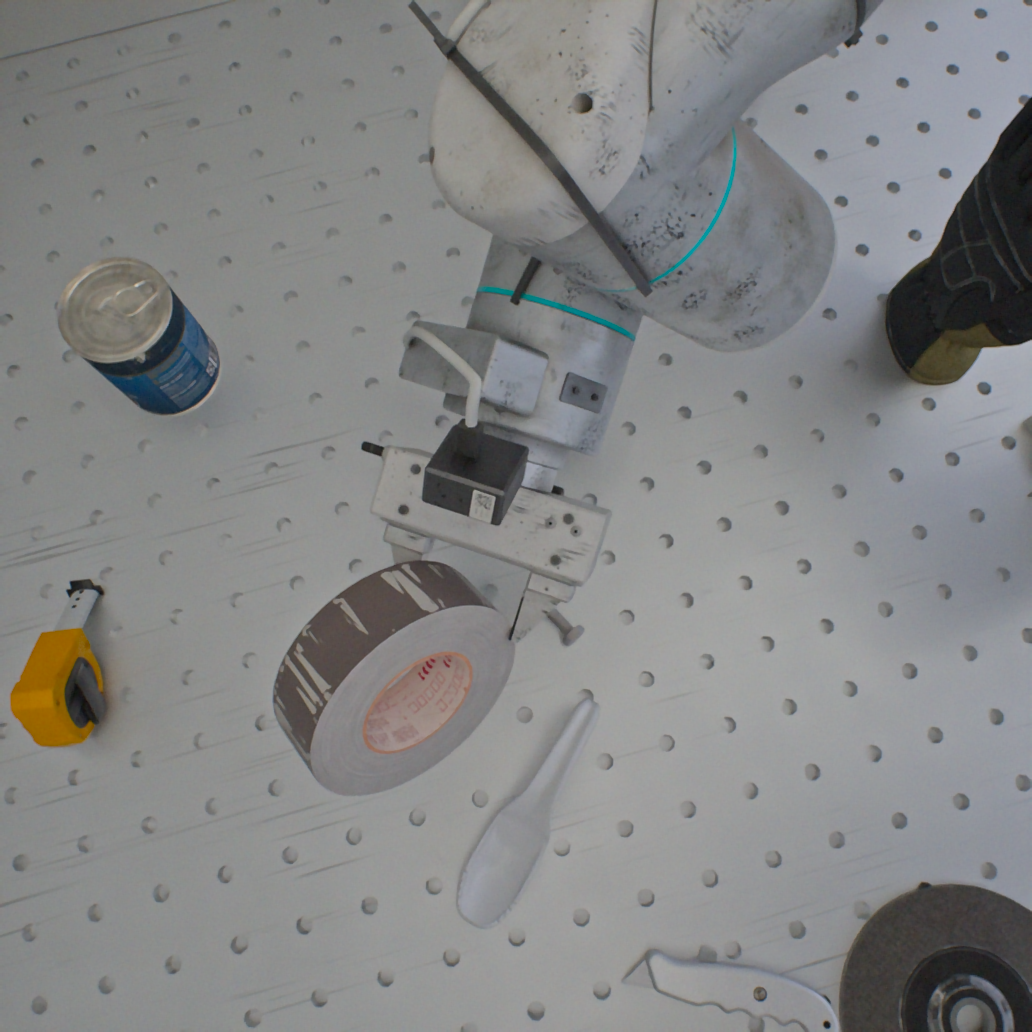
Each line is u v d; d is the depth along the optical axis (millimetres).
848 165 844
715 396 789
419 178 852
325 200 848
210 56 893
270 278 829
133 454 788
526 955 679
